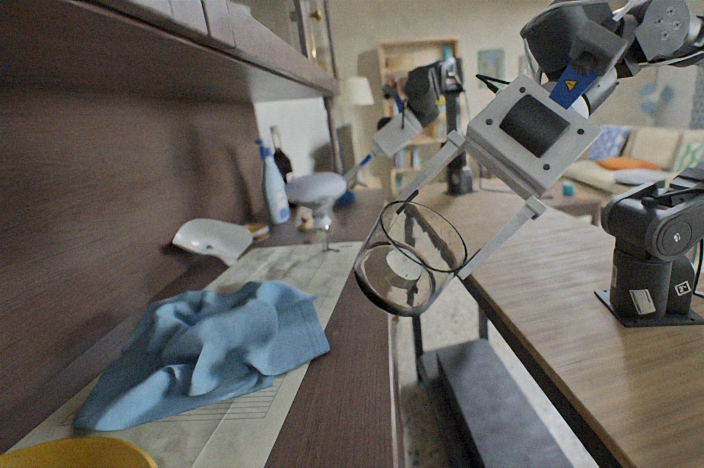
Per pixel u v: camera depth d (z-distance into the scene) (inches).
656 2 12.05
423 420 49.17
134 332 20.17
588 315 17.04
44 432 13.81
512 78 165.16
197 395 14.94
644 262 15.55
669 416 11.44
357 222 37.43
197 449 12.53
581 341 15.28
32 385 16.03
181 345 15.95
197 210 31.26
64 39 9.60
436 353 49.79
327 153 112.07
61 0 6.89
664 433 10.89
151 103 26.47
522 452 34.41
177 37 10.71
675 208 14.55
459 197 41.05
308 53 27.74
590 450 12.15
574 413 12.82
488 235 28.46
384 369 15.70
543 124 11.23
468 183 42.82
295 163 70.90
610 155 134.68
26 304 16.13
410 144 167.26
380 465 11.44
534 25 12.21
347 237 33.09
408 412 50.68
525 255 24.22
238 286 24.88
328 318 19.99
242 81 22.38
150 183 25.43
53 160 18.18
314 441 12.49
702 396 12.07
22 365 15.70
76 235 19.05
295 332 18.77
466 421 38.30
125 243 22.47
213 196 34.37
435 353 54.59
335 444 12.31
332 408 13.84
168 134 28.18
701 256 16.95
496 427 37.29
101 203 20.92
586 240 25.86
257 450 12.30
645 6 12.18
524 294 19.36
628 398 12.24
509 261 23.51
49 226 17.60
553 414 48.40
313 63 29.47
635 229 15.35
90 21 8.29
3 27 8.20
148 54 12.33
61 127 18.83
